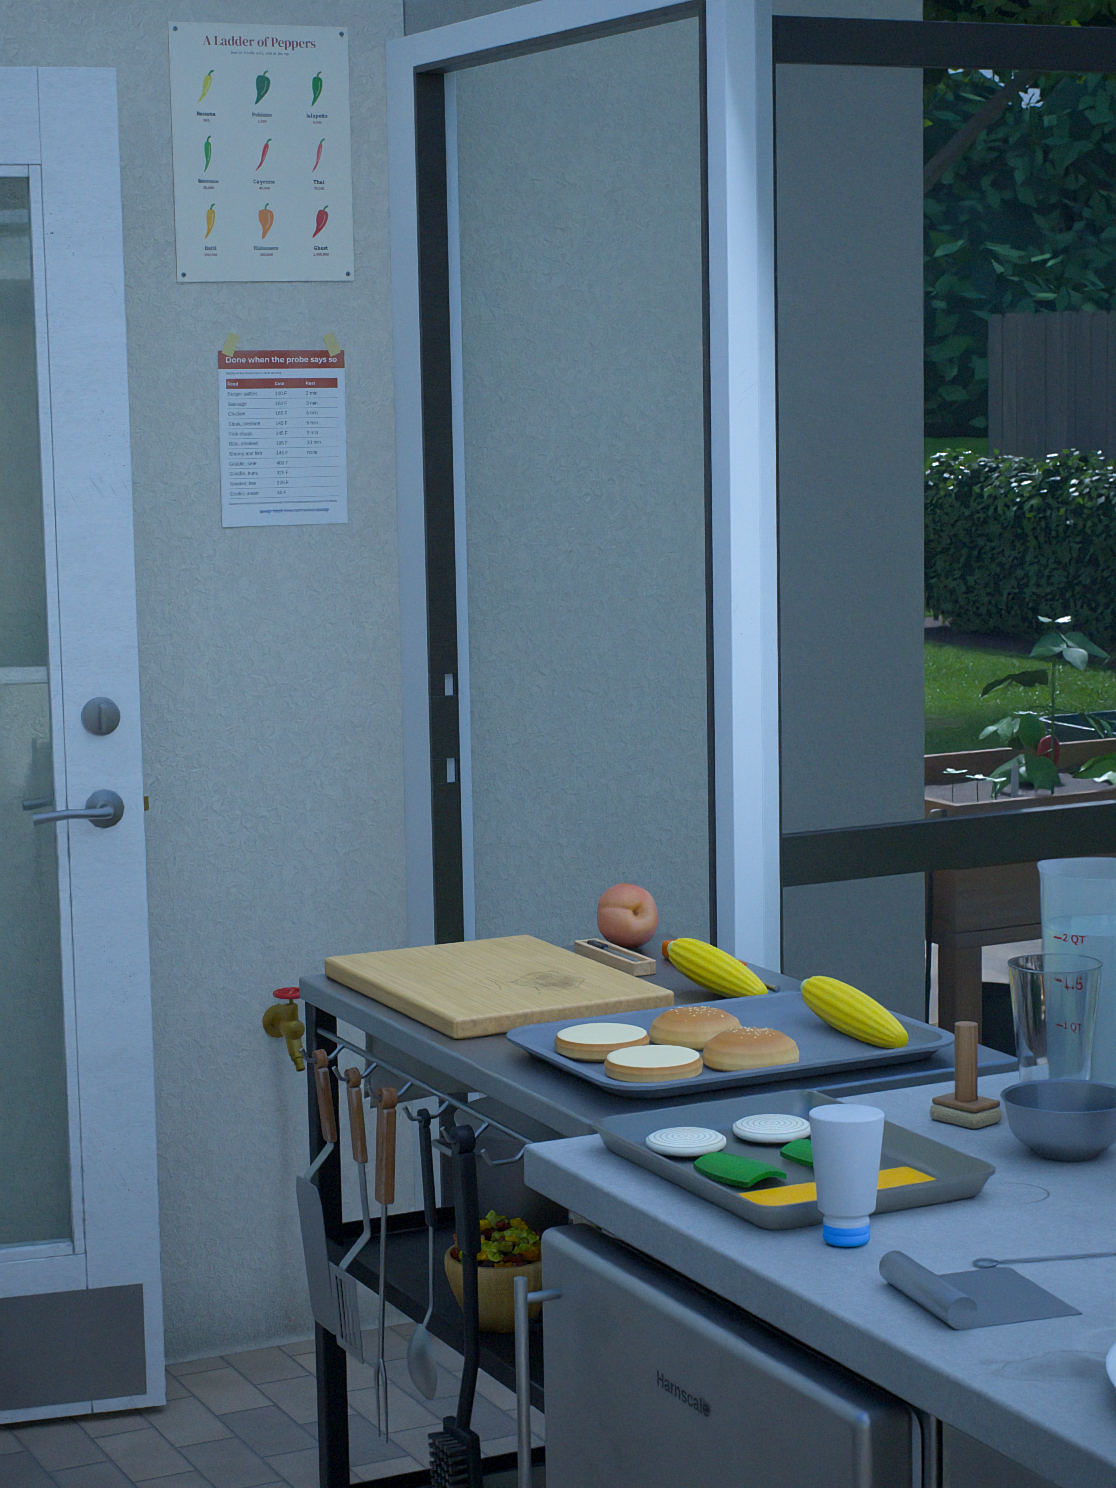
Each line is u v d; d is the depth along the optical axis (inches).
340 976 135.68
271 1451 174.08
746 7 148.09
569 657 196.67
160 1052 186.88
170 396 182.44
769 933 154.66
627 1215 100.60
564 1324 103.51
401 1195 195.52
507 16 169.94
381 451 189.07
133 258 180.44
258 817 188.08
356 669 189.95
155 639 183.73
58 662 173.13
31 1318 177.26
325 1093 133.76
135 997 176.72
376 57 185.99
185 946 186.84
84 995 175.84
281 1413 180.31
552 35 164.61
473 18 174.18
